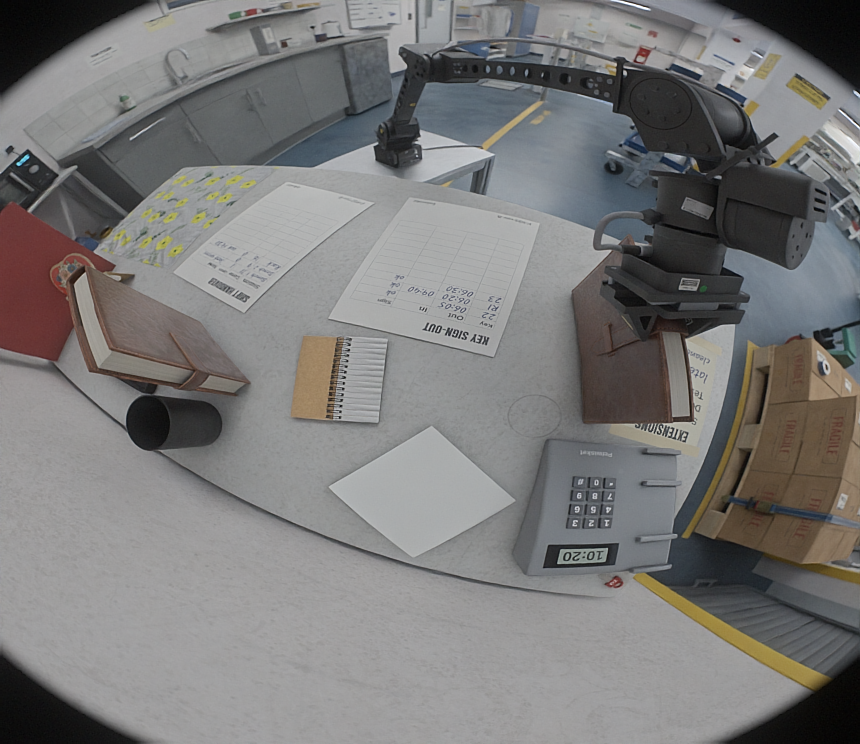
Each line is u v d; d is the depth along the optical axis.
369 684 0.103
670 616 0.257
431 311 0.398
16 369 0.269
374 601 0.239
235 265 0.415
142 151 0.641
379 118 1.545
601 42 1.612
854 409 0.483
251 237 0.427
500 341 0.393
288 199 0.446
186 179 0.482
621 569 0.261
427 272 0.410
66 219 0.769
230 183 0.468
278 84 0.827
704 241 0.144
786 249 0.088
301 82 0.916
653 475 0.325
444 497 0.341
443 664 0.147
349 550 0.350
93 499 0.183
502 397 0.378
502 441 0.366
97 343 0.166
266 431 0.365
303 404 0.365
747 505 0.769
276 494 0.348
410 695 0.096
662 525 0.288
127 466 0.288
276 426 0.367
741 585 0.840
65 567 0.080
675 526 0.987
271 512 0.342
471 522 0.334
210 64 0.546
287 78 0.818
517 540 0.331
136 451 0.342
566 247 0.428
